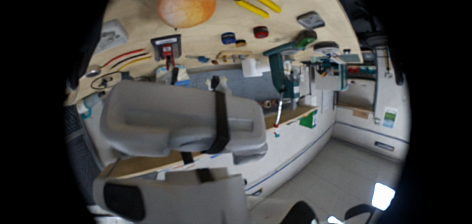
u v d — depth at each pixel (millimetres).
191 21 128
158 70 444
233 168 1067
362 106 1637
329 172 1622
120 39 124
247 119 140
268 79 996
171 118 93
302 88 1332
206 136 88
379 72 1027
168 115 93
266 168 1320
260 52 568
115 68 242
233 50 486
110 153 498
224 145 101
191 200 50
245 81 891
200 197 53
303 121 1296
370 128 1496
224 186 63
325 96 1773
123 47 165
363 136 1693
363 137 1694
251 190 1301
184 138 84
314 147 1993
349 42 267
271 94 1050
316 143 2003
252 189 1305
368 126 1545
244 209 66
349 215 150
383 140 1157
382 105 1134
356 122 1854
